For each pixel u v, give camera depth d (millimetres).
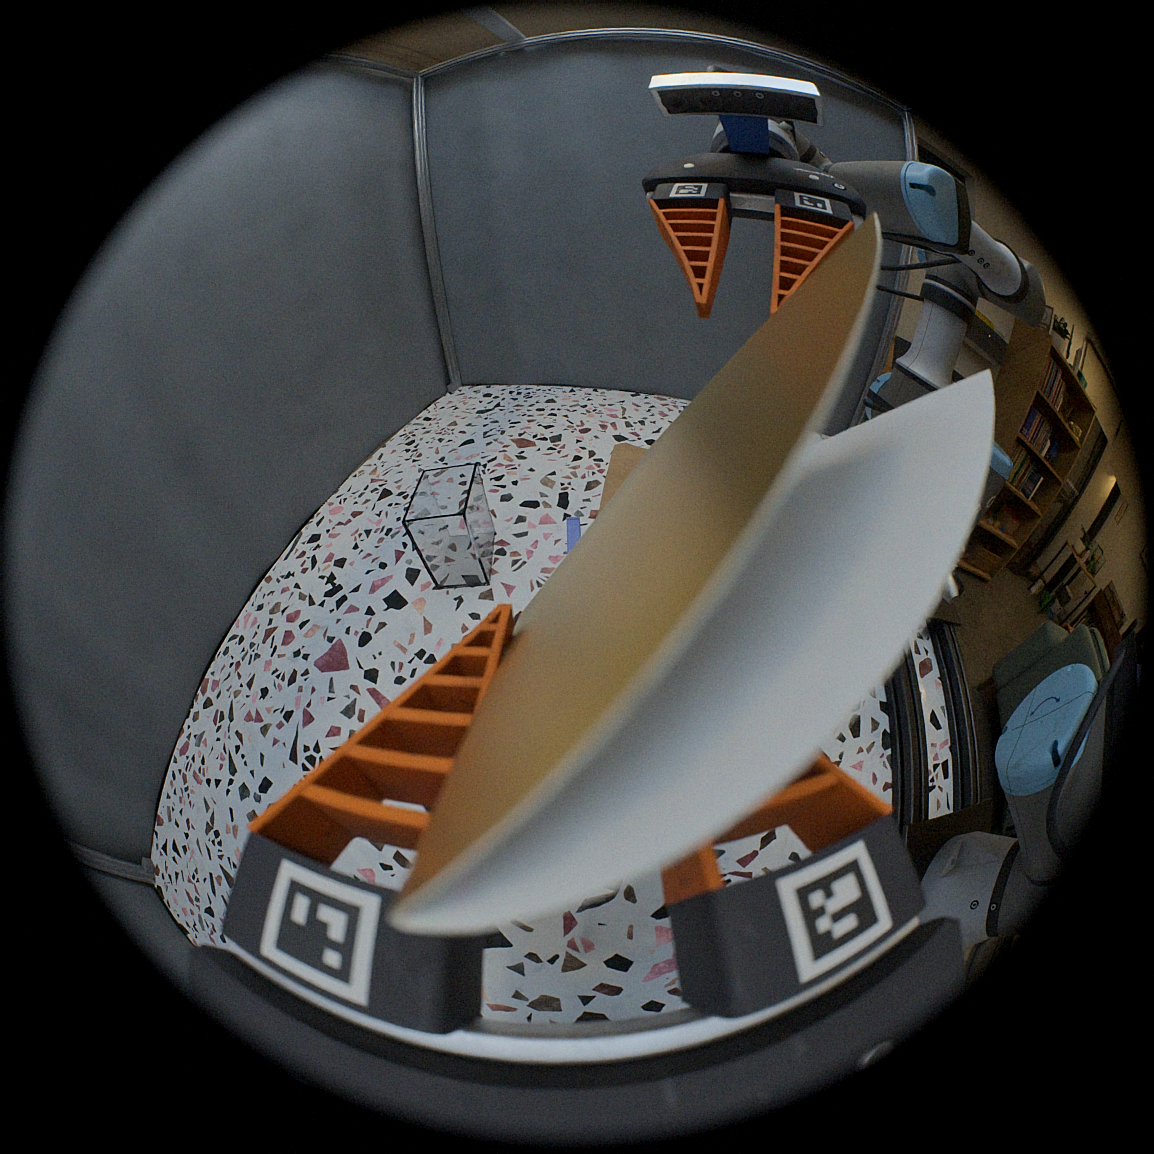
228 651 283
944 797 146
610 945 138
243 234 117
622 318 543
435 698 70
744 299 436
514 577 350
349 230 269
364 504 446
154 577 182
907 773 165
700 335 525
